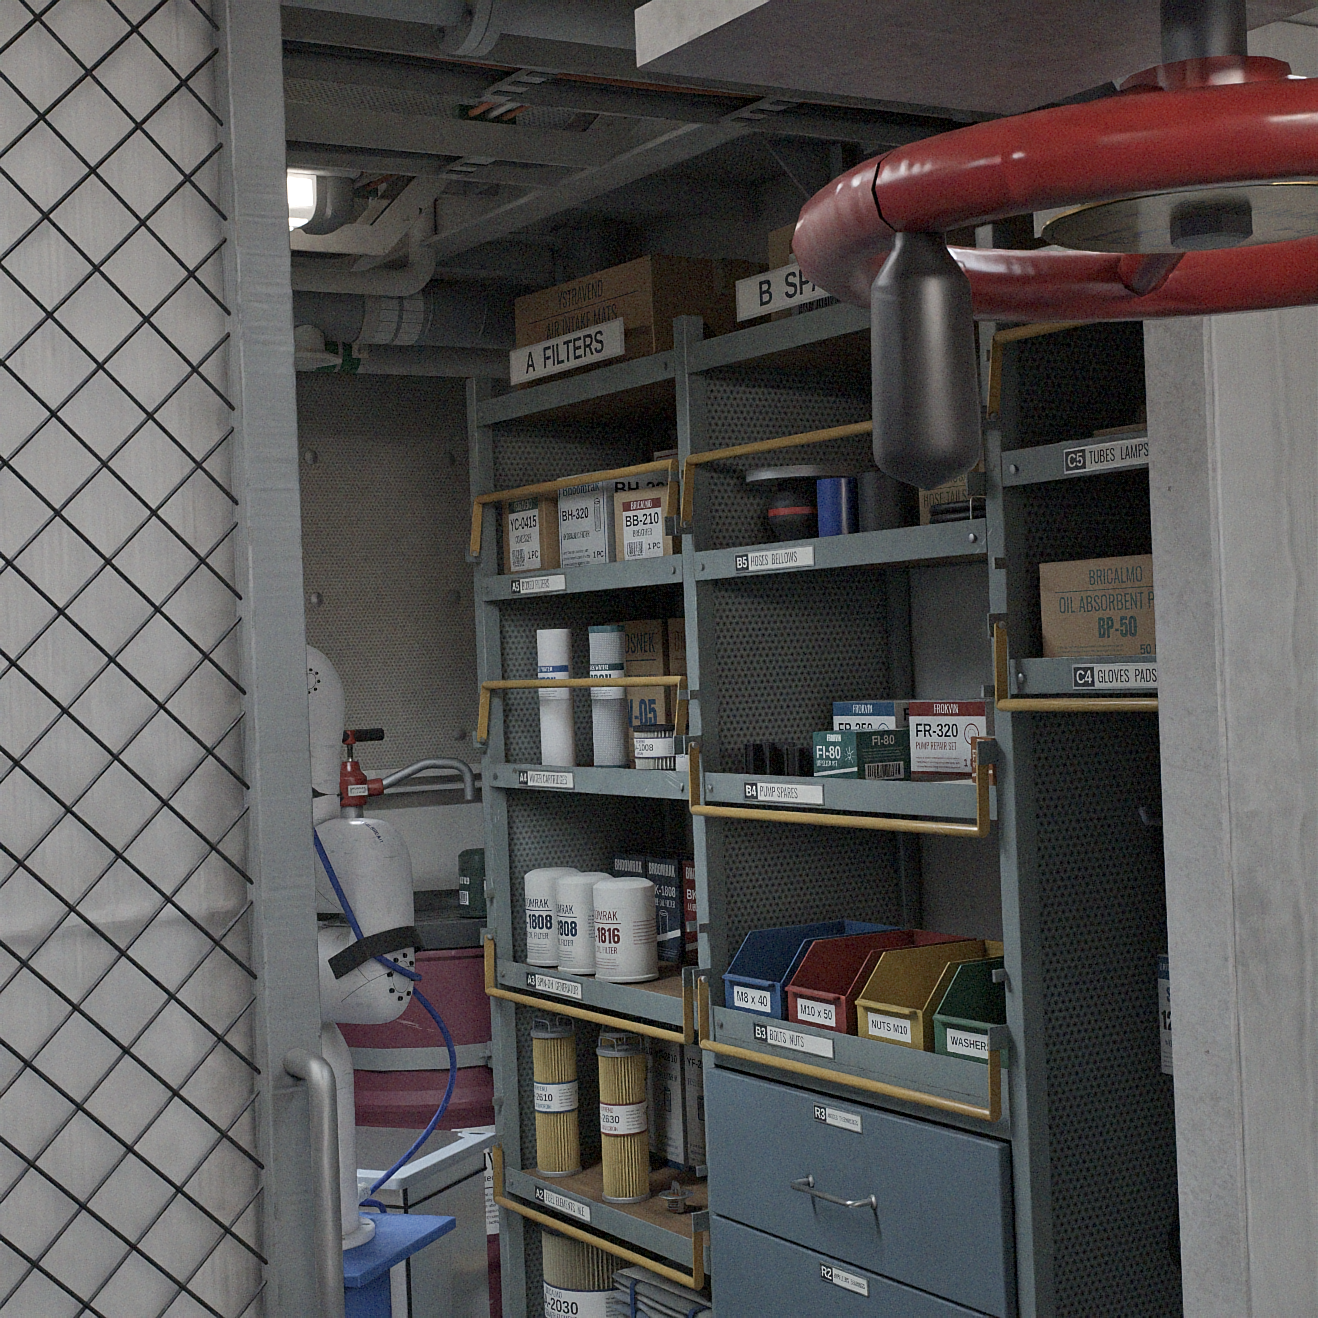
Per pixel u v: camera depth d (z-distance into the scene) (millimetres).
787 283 3116
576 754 4106
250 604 1451
